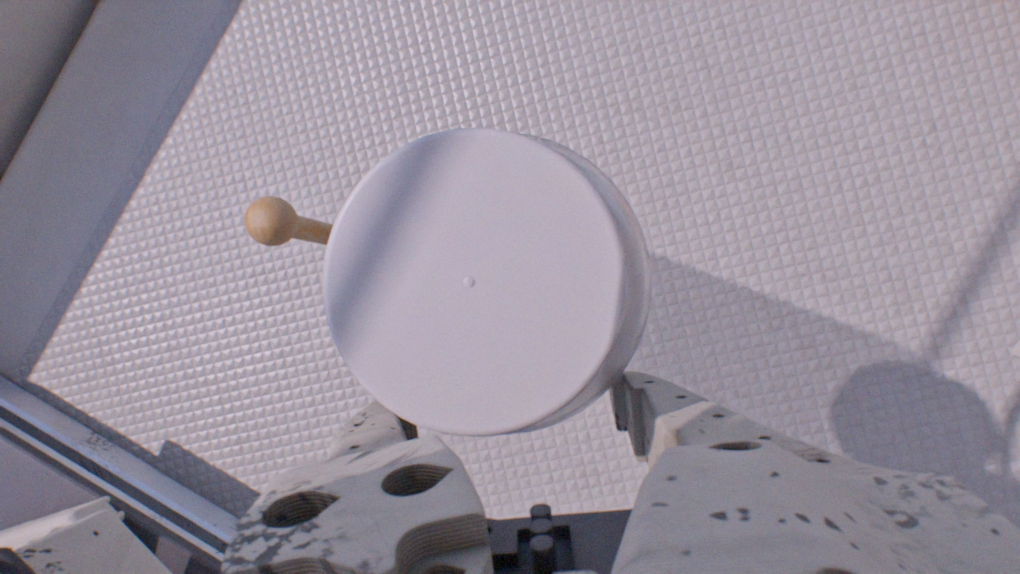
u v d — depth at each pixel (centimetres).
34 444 24.6
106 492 22.7
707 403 10.0
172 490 26.0
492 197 8.5
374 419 11.0
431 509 5.1
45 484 22.5
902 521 5.5
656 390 10.9
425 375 8.6
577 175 8.3
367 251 8.7
